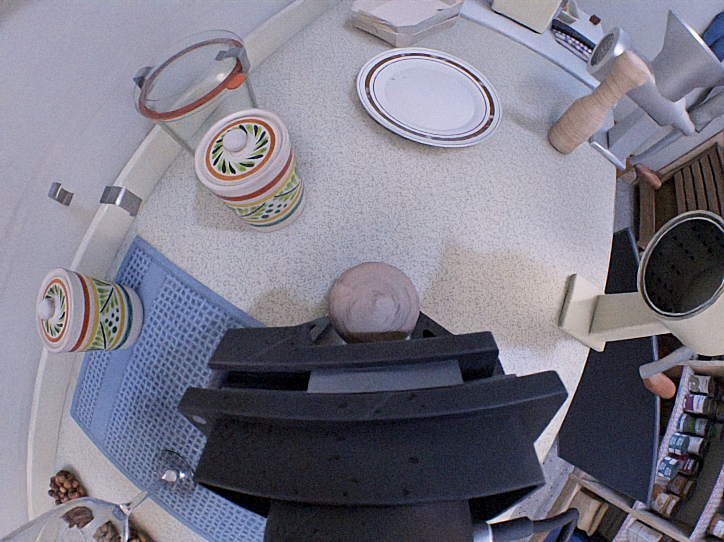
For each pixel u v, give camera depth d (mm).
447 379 63
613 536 578
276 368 72
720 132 583
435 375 65
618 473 554
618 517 626
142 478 196
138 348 228
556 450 987
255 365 72
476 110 295
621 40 158
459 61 304
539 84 330
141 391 219
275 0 263
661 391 183
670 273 140
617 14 589
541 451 224
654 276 143
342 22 341
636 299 188
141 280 243
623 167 296
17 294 135
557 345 248
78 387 210
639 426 512
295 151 281
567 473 957
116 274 243
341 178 276
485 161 289
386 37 315
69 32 85
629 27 600
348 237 263
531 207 279
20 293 139
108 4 98
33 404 156
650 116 211
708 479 363
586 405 774
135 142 222
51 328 137
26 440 143
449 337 72
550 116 315
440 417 53
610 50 175
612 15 611
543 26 345
